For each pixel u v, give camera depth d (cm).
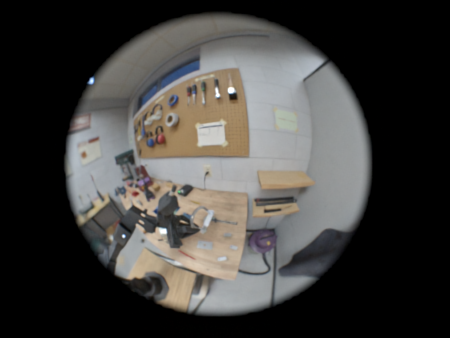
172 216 19.0
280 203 54.0
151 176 109.5
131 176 103.4
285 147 47.9
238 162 62.8
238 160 62.2
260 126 48.8
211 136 57.9
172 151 72.7
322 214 14.4
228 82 38.7
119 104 48.5
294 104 31.8
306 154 42.1
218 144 58.7
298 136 40.7
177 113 57.3
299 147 43.2
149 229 10.5
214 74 37.0
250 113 47.3
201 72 39.1
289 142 45.4
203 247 27.3
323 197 19.0
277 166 54.8
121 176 93.8
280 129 44.7
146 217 12.0
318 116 19.9
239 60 26.4
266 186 41.2
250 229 93.9
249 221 86.0
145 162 102.3
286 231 50.1
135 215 9.4
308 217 27.8
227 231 37.6
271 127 46.5
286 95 31.2
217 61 30.7
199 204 60.2
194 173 77.9
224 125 52.9
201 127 57.2
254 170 61.5
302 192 47.8
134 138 95.1
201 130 58.1
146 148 85.4
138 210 12.4
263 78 31.0
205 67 35.8
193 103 51.3
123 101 55.0
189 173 79.7
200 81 41.9
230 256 21.6
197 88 45.2
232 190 73.6
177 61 34.9
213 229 39.6
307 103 24.9
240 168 64.1
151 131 72.4
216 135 56.7
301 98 25.8
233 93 40.1
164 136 67.4
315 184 31.2
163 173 93.7
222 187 75.2
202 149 63.7
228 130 53.6
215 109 49.9
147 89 64.9
